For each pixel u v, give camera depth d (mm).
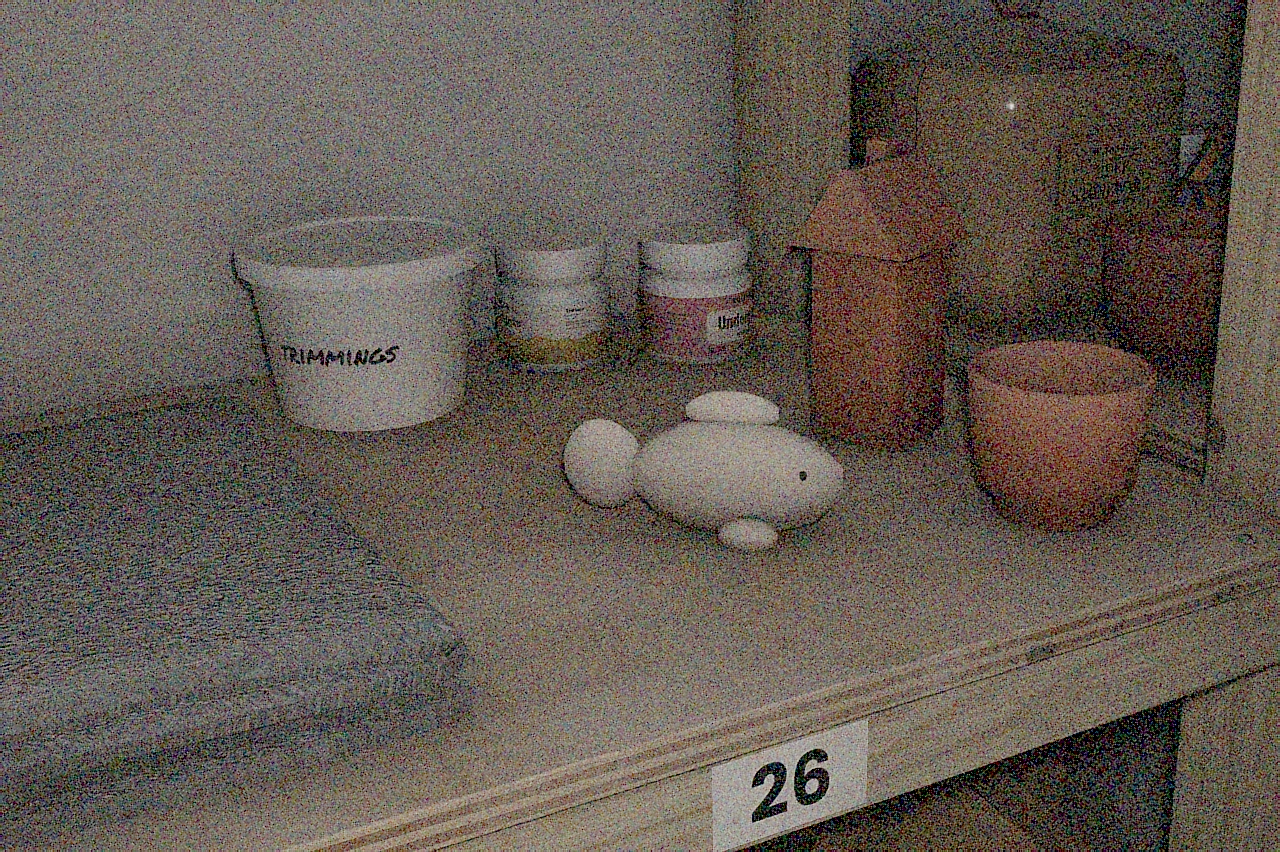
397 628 495
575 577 609
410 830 462
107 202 802
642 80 923
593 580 606
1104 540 628
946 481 690
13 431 785
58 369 813
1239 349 650
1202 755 709
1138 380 642
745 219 965
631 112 925
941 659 544
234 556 543
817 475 626
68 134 784
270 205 841
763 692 522
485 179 894
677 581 603
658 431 760
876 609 576
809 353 871
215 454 640
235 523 570
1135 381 645
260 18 812
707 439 628
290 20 819
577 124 911
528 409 795
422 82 862
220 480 611
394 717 496
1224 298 652
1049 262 886
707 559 621
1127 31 1084
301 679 482
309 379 764
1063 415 609
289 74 827
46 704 451
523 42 882
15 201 781
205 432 664
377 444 754
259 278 746
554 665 543
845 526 648
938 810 761
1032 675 573
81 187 794
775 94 912
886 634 558
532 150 903
